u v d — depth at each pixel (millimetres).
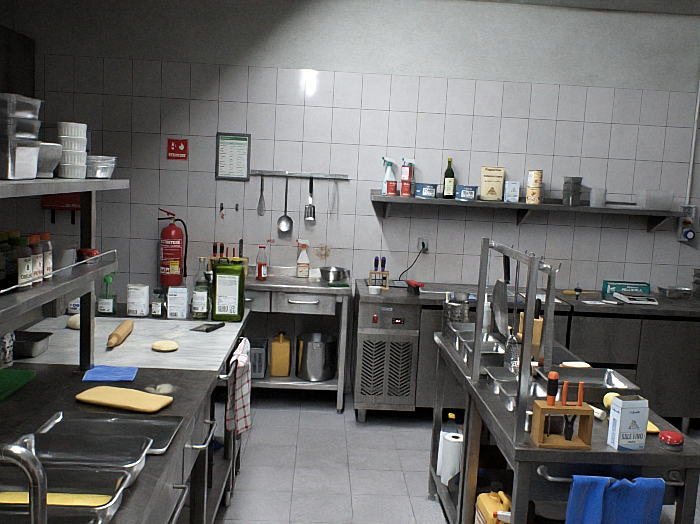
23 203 4932
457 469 3239
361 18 4855
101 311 3321
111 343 2701
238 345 3355
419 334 4461
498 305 2605
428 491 3541
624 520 2003
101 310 3320
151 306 3490
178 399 2187
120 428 1919
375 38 4875
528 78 4946
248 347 3106
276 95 4901
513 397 2277
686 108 5011
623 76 4967
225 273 3302
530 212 4811
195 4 4806
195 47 4841
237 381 2804
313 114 4925
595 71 4956
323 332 5122
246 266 4931
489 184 4928
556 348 3265
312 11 4838
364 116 4939
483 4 4872
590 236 5101
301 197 4994
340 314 5043
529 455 2013
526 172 5028
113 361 2565
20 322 1800
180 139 4912
